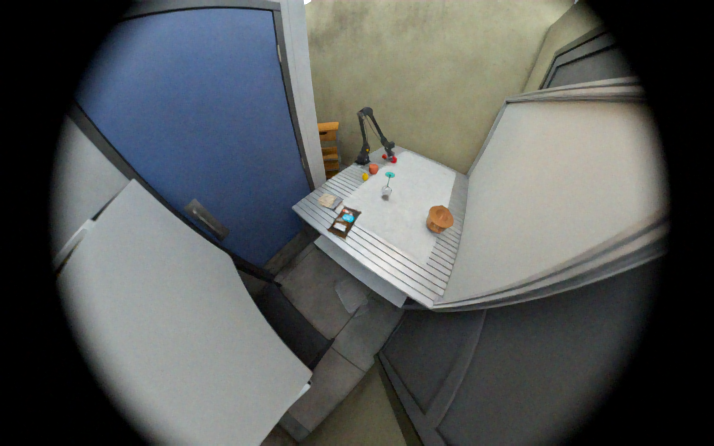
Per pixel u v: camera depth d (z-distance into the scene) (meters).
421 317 0.823
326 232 0.889
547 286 0.119
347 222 0.905
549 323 0.105
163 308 0.110
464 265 0.604
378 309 1.240
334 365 0.863
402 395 0.313
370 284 1.210
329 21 0.873
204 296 0.270
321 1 0.639
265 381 0.192
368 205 1.047
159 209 0.244
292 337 0.858
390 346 0.876
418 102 1.279
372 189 1.166
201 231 0.545
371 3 0.564
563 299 0.101
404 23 0.648
